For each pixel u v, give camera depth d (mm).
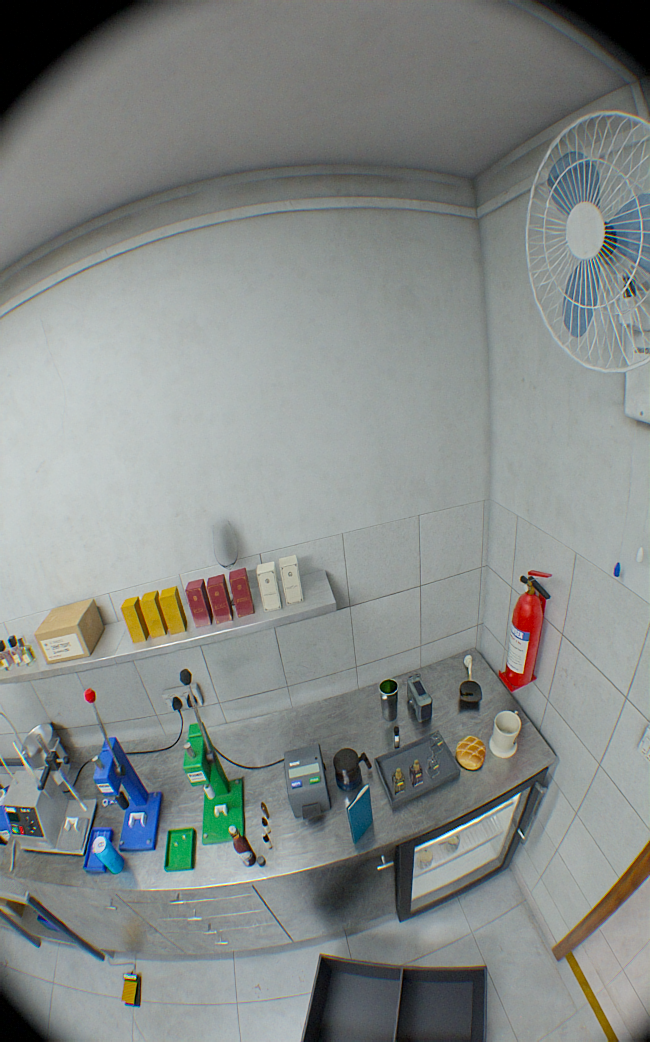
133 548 1059
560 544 971
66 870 757
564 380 821
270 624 1044
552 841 1078
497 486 1268
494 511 1318
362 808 902
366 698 1421
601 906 747
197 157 625
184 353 916
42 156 339
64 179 452
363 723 1314
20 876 671
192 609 1018
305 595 1128
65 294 735
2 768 1166
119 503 1001
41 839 771
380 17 287
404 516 1268
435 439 1201
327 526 1209
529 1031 726
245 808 1045
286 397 1039
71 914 842
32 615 1013
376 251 945
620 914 981
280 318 955
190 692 890
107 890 746
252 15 253
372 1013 954
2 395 755
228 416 1013
